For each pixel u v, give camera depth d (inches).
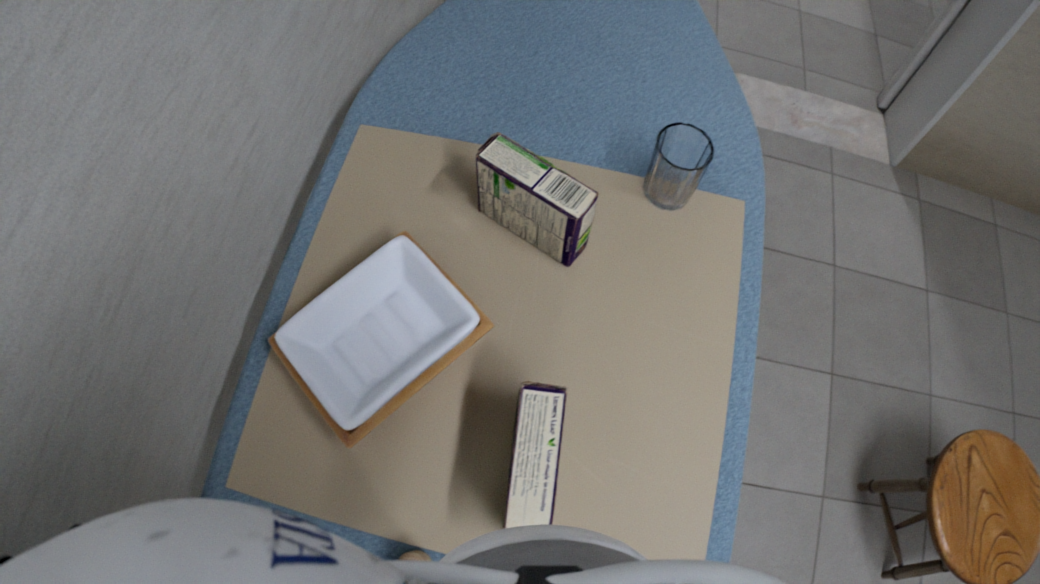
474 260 17.48
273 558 2.16
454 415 15.79
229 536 2.20
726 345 16.62
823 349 52.94
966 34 46.80
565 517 14.84
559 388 13.22
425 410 15.82
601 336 16.68
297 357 14.32
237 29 15.66
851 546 46.13
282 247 22.27
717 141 19.33
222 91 15.87
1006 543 34.90
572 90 19.99
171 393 16.55
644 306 17.03
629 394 16.07
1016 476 36.77
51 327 11.20
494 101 19.75
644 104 19.83
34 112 9.45
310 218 17.98
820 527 46.83
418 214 18.03
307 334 15.01
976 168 56.89
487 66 20.36
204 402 18.59
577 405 15.94
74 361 12.12
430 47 20.70
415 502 14.91
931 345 53.19
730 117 19.75
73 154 10.84
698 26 21.45
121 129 12.17
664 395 16.07
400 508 14.84
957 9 47.99
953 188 60.54
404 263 15.85
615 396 16.05
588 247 17.70
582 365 16.36
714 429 15.72
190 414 17.81
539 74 20.25
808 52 67.48
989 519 35.64
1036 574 44.21
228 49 15.54
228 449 15.28
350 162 18.73
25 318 10.36
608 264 17.50
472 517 14.80
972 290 55.60
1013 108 47.46
